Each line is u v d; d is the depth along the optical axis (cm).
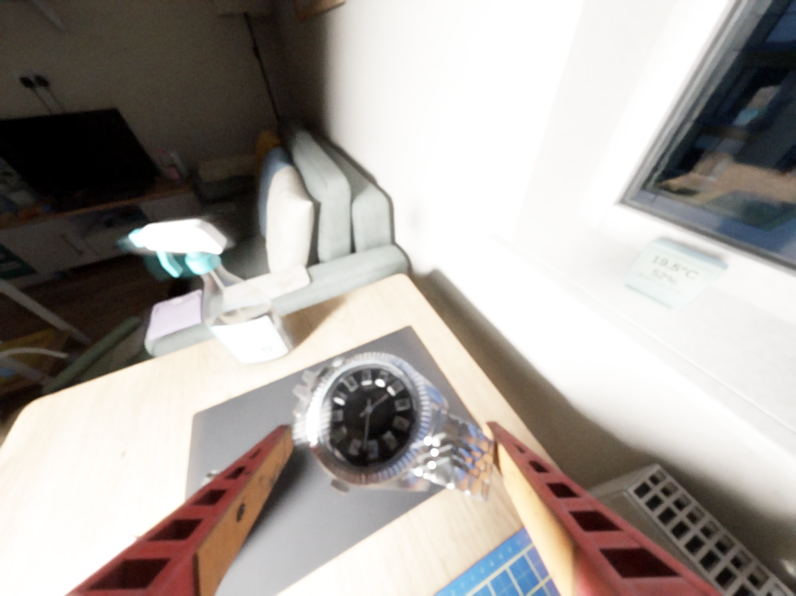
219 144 211.4
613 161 45.0
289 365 47.6
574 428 51.2
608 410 42.9
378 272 90.9
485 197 52.5
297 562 29.1
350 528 30.9
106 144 170.4
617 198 47.1
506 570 27.8
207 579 5.4
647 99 38.6
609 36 32.6
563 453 56.7
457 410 40.0
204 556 5.3
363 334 51.8
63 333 137.3
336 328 53.2
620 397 40.2
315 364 47.2
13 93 156.0
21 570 30.0
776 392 27.5
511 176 45.0
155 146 196.2
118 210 207.2
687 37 33.4
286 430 9.7
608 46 33.4
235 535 6.4
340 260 92.5
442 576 27.9
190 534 5.9
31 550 31.2
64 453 38.8
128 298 176.0
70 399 45.1
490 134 46.1
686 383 28.9
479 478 7.9
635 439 40.3
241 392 44.3
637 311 36.2
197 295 80.2
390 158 86.9
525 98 38.2
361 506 32.3
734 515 31.7
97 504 34.1
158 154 188.8
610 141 44.4
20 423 42.5
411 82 62.3
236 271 118.2
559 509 6.0
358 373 9.2
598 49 33.1
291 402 42.3
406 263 96.0
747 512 30.5
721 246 37.3
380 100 79.7
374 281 91.4
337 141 140.1
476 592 26.8
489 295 62.1
